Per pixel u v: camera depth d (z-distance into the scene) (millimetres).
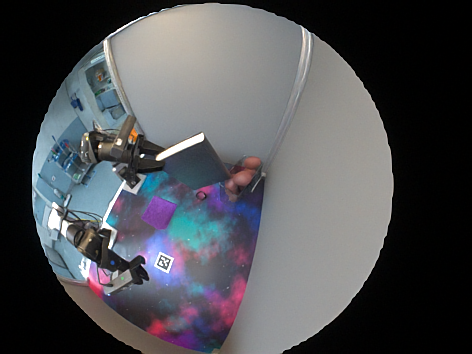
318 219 181
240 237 568
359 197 93
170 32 221
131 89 474
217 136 640
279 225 358
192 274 485
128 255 518
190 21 177
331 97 150
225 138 637
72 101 1050
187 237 576
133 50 277
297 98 324
